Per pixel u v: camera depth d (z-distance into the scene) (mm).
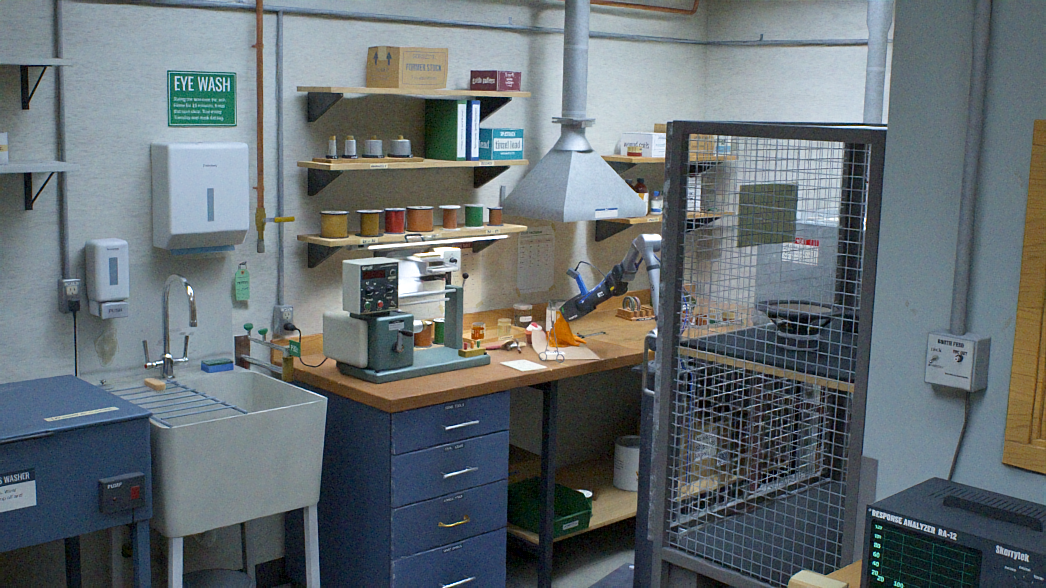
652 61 5395
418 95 4511
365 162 4144
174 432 3332
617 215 4780
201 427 3388
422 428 3816
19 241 3553
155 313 3888
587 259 5278
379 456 3807
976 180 2144
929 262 2271
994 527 1972
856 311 3003
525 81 4878
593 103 5169
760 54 5428
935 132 2238
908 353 2322
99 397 3338
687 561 2829
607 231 5230
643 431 4193
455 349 4291
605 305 5356
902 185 2298
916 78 2255
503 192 4869
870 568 2077
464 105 4376
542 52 4921
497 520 4107
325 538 4090
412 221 4366
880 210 2374
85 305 3720
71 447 3063
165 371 3864
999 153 2150
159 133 3815
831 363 2622
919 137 2262
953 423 2265
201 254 3978
